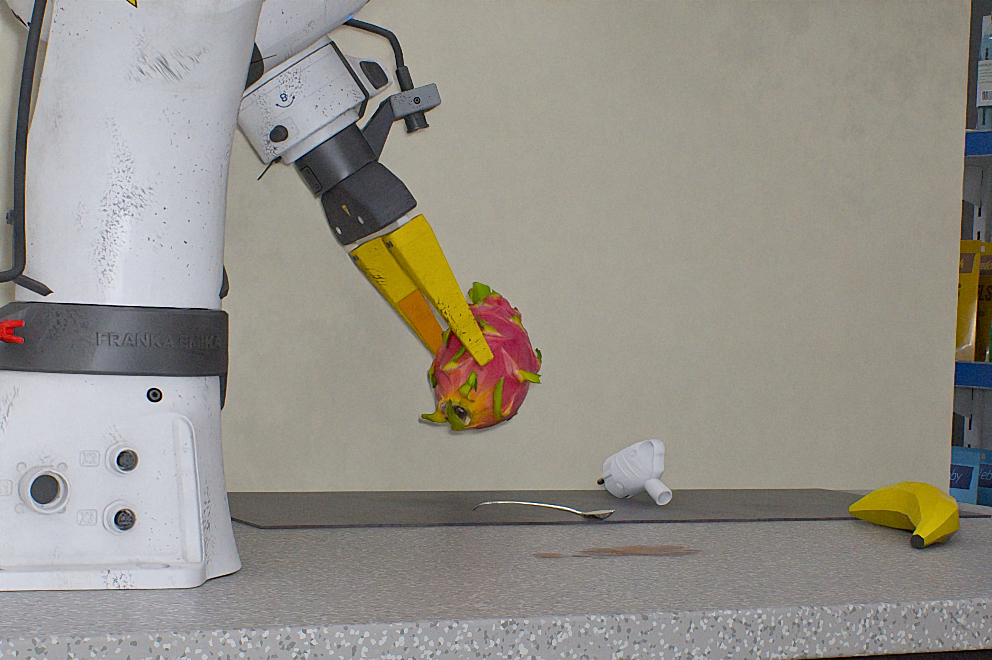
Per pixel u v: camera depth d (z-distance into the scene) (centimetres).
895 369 189.6
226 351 112.6
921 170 190.3
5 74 149.5
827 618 109.1
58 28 106.0
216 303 111.9
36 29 104.1
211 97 108.0
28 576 102.2
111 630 91.4
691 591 112.4
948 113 191.7
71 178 107.5
